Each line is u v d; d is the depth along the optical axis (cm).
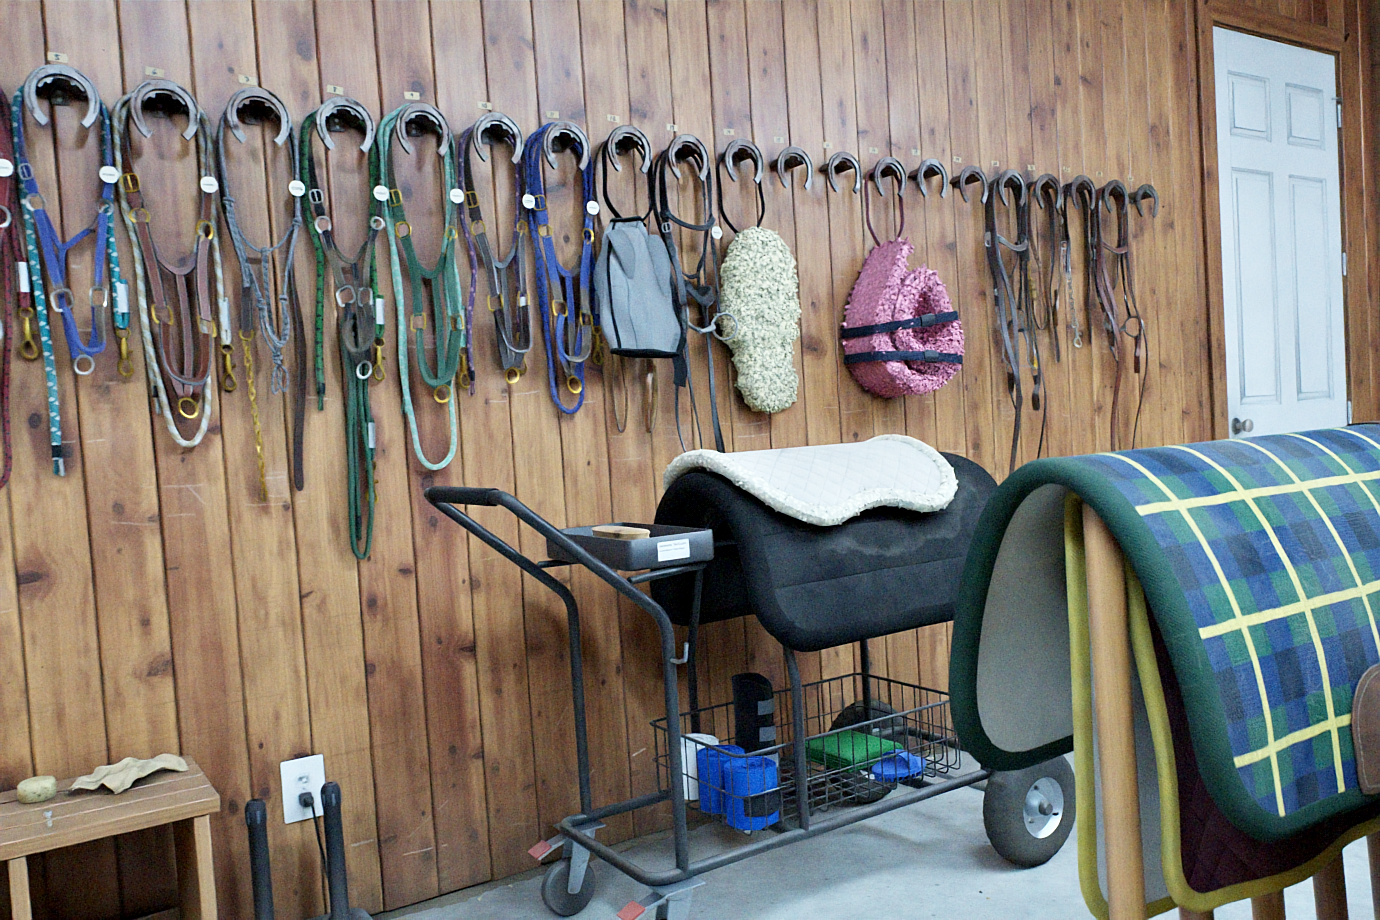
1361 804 101.7
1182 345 409.6
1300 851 113.4
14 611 207.9
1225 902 107.9
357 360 237.6
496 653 261.2
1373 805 124.2
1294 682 97.8
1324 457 118.0
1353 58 476.2
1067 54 373.0
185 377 216.0
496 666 261.2
